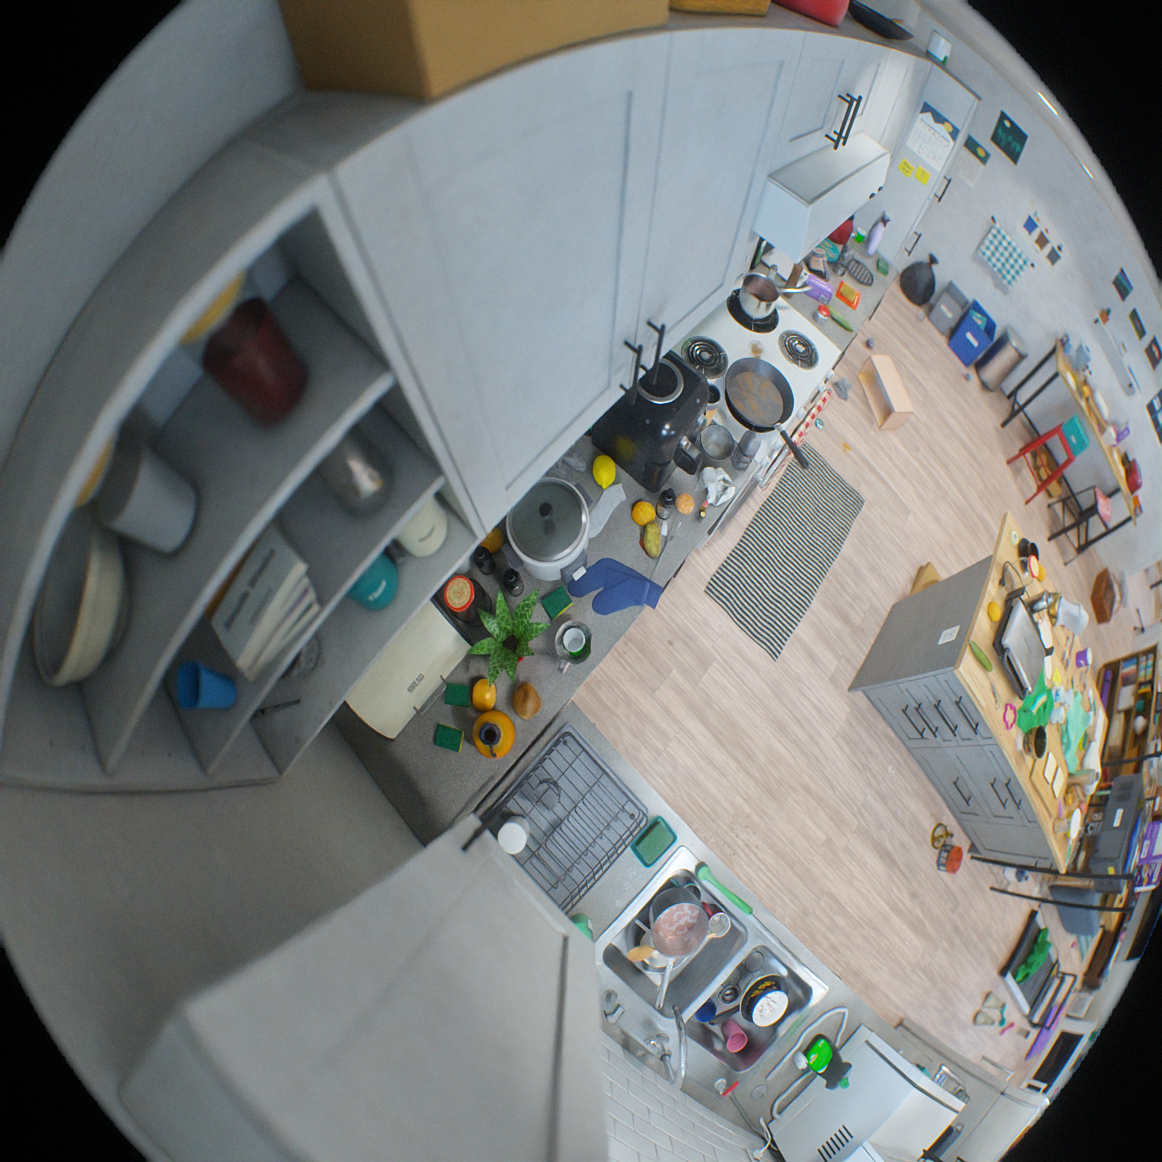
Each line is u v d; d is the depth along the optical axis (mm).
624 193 515
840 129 697
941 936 1829
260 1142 96
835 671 2237
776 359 1606
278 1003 180
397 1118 177
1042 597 1204
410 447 700
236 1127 96
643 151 467
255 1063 129
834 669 2239
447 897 484
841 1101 809
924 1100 590
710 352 1598
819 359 1613
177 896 390
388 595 859
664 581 1415
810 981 1109
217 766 629
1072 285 1404
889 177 1429
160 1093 88
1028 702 1274
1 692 152
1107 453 1610
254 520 424
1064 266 1379
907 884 1941
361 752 1306
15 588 167
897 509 2446
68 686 353
